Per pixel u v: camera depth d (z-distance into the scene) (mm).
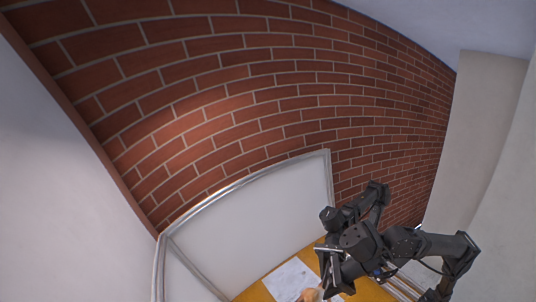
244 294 927
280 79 314
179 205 452
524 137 311
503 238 756
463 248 409
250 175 543
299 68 300
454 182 1192
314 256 1064
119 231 168
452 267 489
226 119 340
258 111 401
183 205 468
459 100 591
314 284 953
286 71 288
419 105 833
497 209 683
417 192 1835
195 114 227
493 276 955
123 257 182
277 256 987
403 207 1855
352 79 467
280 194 733
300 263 1036
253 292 933
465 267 459
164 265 319
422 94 737
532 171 398
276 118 482
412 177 1552
